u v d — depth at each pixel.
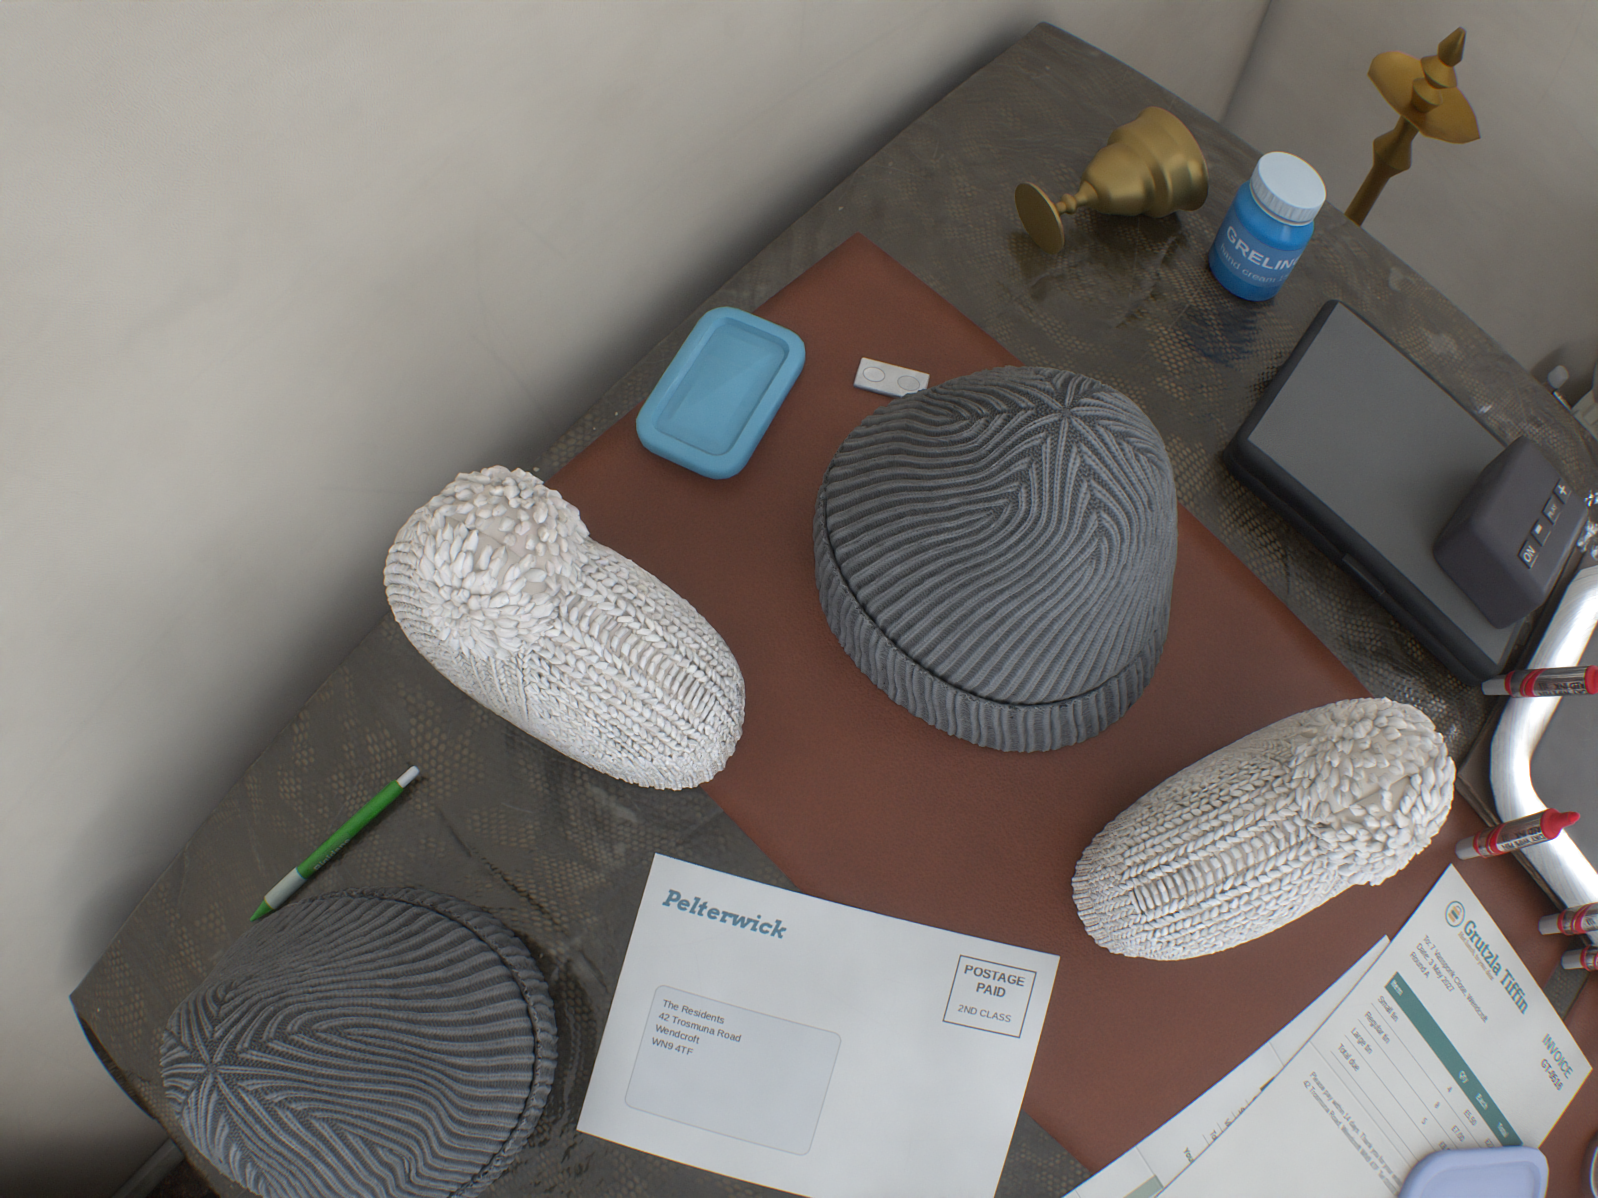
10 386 0.353
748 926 0.554
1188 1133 0.507
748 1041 0.534
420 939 0.468
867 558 0.532
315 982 0.404
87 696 0.524
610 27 0.492
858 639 0.567
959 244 0.694
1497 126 1.088
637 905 0.560
